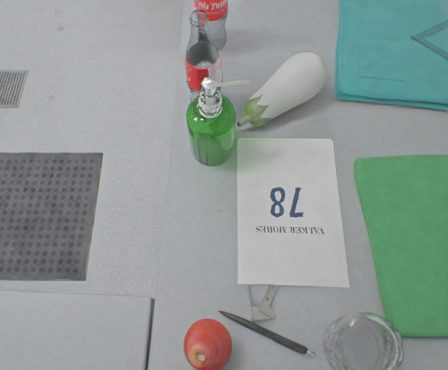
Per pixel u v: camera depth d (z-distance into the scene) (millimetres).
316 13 798
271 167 670
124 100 1804
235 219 637
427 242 594
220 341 514
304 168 667
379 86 701
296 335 569
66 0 2048
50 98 1816
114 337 575
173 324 579
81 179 1653
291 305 585
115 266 1514
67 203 1613
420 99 693
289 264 605
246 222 633
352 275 599
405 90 697
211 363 501
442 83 702
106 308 591
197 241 625
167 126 1746
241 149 684
